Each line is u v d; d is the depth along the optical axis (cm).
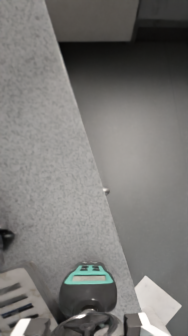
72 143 21.8
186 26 91.8
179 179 120.8
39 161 21.1
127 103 101.4
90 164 22.9
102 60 93.6
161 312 137.2
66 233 23.7
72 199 23.1
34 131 20.4
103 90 96.5
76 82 92.0
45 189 21.9
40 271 23.6
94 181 23.5
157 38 96.3
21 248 22.4
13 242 22.0
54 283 24.5
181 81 108.2
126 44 93.4
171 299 137.7
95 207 24.2
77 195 23.2
